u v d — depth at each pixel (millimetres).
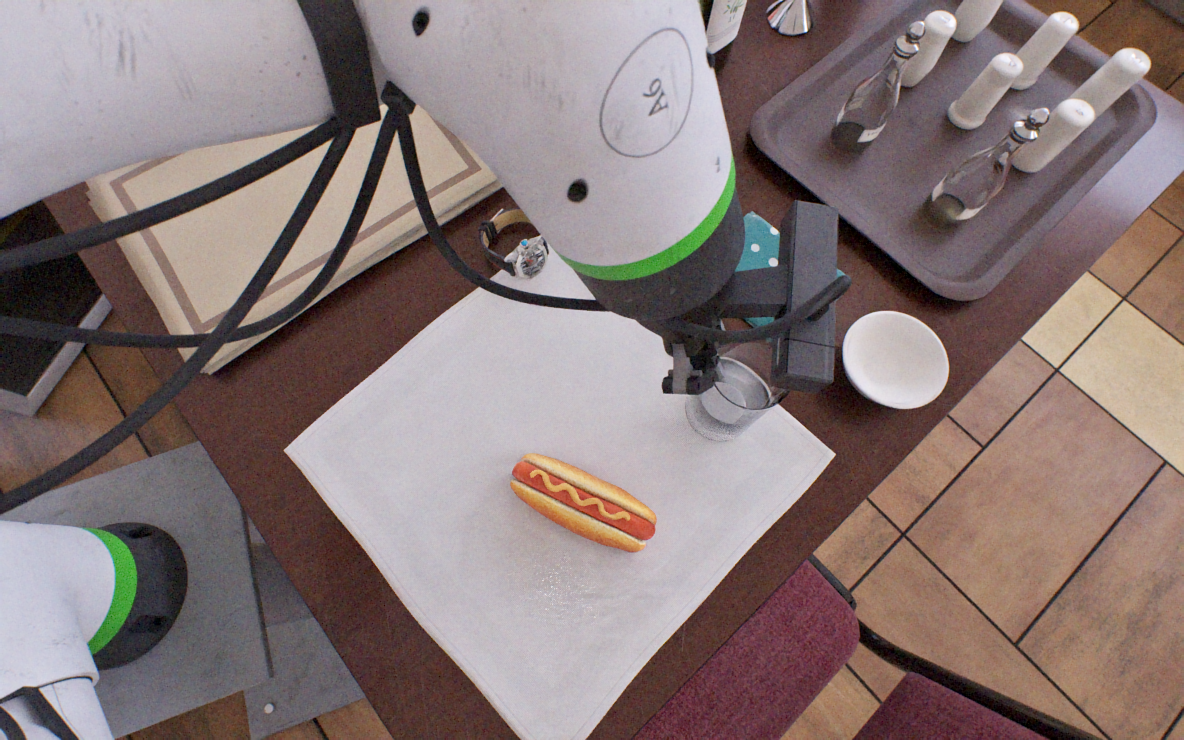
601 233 249
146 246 669
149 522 679
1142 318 1497
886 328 637
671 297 305
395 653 552
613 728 532
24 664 436
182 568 655
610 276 284
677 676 546
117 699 619
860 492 605
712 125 236
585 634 558
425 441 621
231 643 637
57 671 450
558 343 660
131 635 601
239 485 605
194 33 219
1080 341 1475
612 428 627
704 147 235
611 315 672
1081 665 1230
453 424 628
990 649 1240
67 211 719
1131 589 1280
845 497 603
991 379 1441
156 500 687
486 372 648
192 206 247
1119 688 1216
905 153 748
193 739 1181
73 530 566
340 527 591
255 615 646
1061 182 730
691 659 551
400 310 674
